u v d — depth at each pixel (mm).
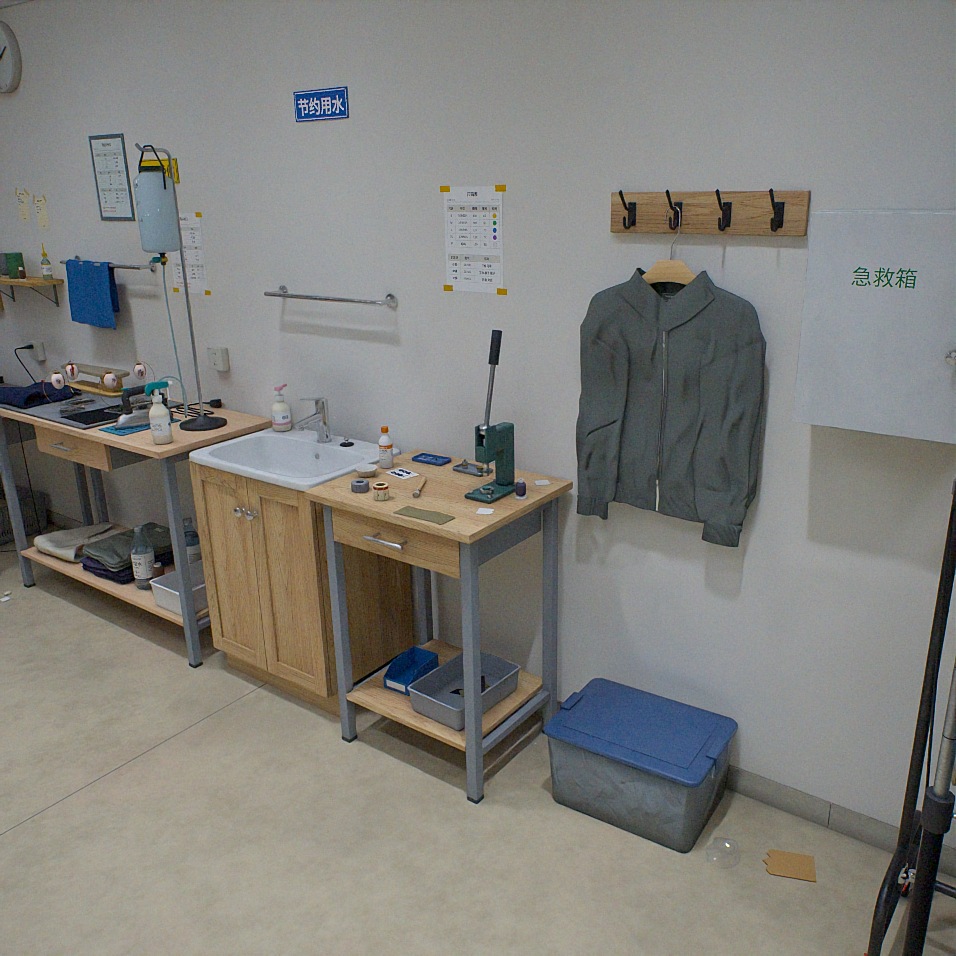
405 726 2899
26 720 2978
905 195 1892
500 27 2354
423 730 2583
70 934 2122
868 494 2109
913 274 1787
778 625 2342
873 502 2107
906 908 2143
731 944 2054
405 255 2760
